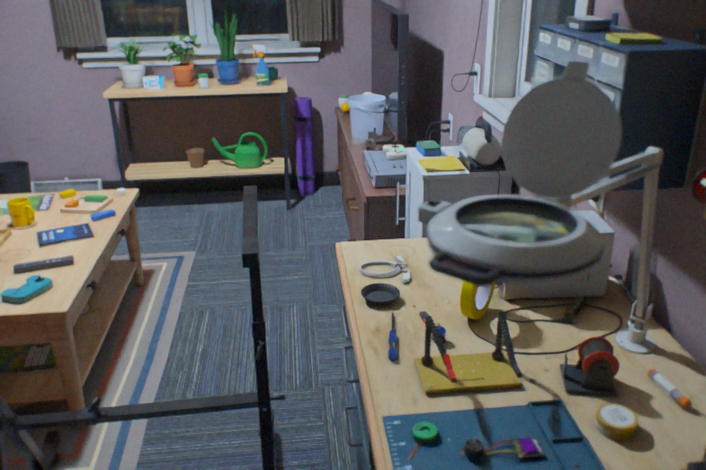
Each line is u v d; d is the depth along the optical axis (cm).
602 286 139.4
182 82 369.6
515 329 129.9
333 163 432.0
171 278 315.4
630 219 143.1
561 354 121.7
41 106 398.1
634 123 115.8
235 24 367.2
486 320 133.1
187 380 240.6
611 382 110.0
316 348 259.0
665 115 115.8
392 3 396.1
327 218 384.1
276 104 412.7
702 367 117.5
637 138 117.0
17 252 234.7
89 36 376.7
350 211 322.8
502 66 230.6
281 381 239.5
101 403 228.6
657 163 98.6
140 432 214.7
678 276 126.2
